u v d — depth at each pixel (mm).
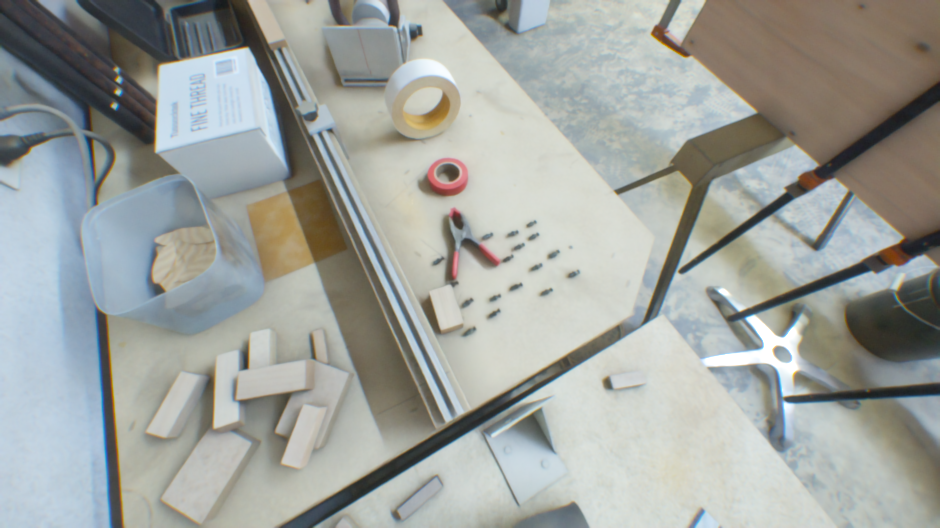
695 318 1345
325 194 520
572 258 476
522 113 601
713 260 1459
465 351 418
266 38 558
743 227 970
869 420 1188
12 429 326
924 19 576
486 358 415
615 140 1762
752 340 1309
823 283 836
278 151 502
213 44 665
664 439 457
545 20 2184
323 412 360
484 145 567
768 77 809
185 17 709
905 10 591
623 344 513
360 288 454
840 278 800
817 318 1349
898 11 598
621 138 1768
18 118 497
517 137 576
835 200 1604
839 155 721
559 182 534
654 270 1436
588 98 1900
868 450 1147
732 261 1458
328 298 447
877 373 1258
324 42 687
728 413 472
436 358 346
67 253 471
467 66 657
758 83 832
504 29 2178
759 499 428
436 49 679
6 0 401
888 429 1176
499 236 490
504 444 450
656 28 1016
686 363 501
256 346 400
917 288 1139
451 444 453
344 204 440
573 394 481
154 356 413
